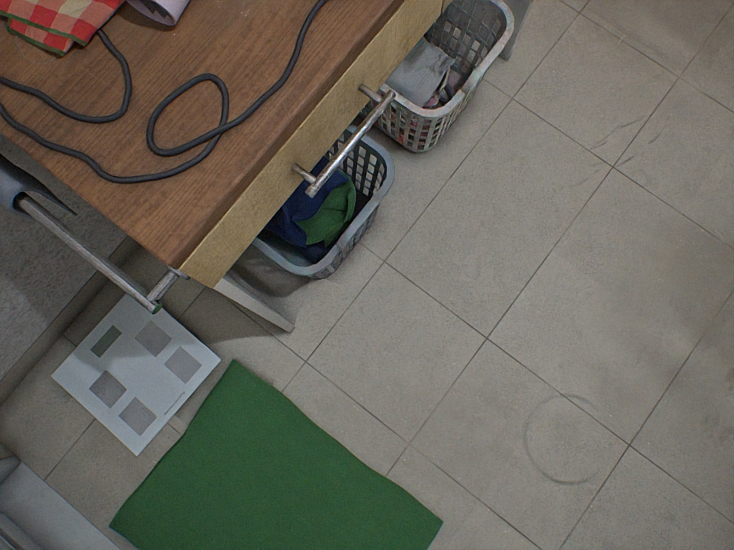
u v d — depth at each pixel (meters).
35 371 1.364
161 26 0.581
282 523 1.286
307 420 1.322
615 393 1.335
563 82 1.483
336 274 1.397
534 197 1.426
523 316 1.372
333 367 1.356
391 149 1.455
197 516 1.291
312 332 1.372
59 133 0.561
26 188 0.659
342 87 0.617
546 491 1.297
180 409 1.342
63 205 0.736
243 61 0.573
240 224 0.621
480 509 1.292
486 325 1.369
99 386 1.333
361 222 1.075
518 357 1.354
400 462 1.313
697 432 1.317
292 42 0.576
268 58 0.573
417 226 1.417
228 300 1.389
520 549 1.275
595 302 1.375
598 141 1.451
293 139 0.595
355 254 1.406
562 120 1.463
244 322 1.378
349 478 1.297
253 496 1.297
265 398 1.332
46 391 1.355
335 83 0.599
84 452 1.328
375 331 1.370
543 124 1.462
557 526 1.283
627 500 1.291
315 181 0.634
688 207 1.416
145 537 1.279
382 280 1.393
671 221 1.410
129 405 1.324
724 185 1.425
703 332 1.359
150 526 1.285
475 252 1.402
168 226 0.542
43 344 1.336
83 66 0.574
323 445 1.310
